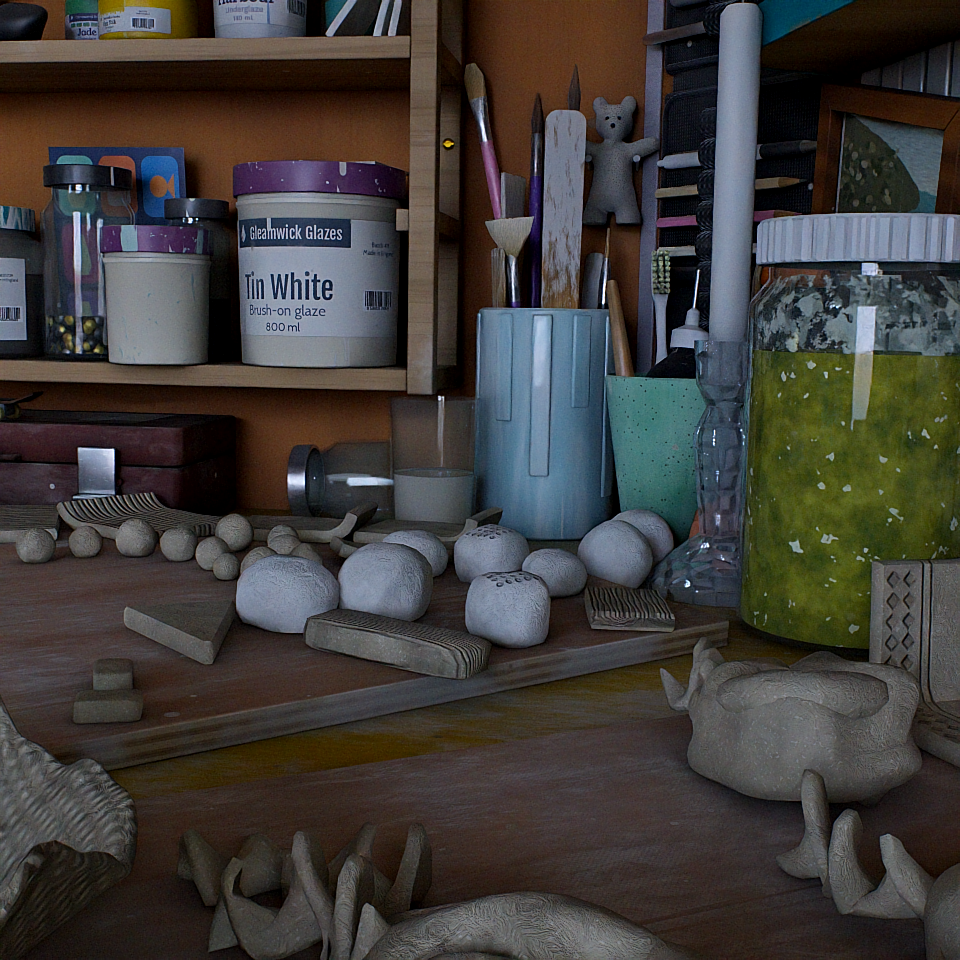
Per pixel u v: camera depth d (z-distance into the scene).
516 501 0.860
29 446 0.872
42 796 0.286
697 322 0.809
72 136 0.974
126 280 0.839
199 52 0.837
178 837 0.342
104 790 0.271
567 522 0.858
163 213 0.947
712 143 0.833
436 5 0.811
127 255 0.836
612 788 0.384
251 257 0.851
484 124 0.903
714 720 0.383
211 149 0.960
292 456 0.912
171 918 0.297
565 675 0.532
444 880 0.319
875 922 0.301
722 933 0.294
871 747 0.359
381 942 0.241
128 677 0.460
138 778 0.411
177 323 0.846
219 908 0.279
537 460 0.850
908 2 0.585
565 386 0.846
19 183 0.984
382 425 0.967
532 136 0.916
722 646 0.589
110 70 0.878
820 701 0.356
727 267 0.681
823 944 0.290
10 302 0.900
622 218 0.893
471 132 0.931
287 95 0.947
